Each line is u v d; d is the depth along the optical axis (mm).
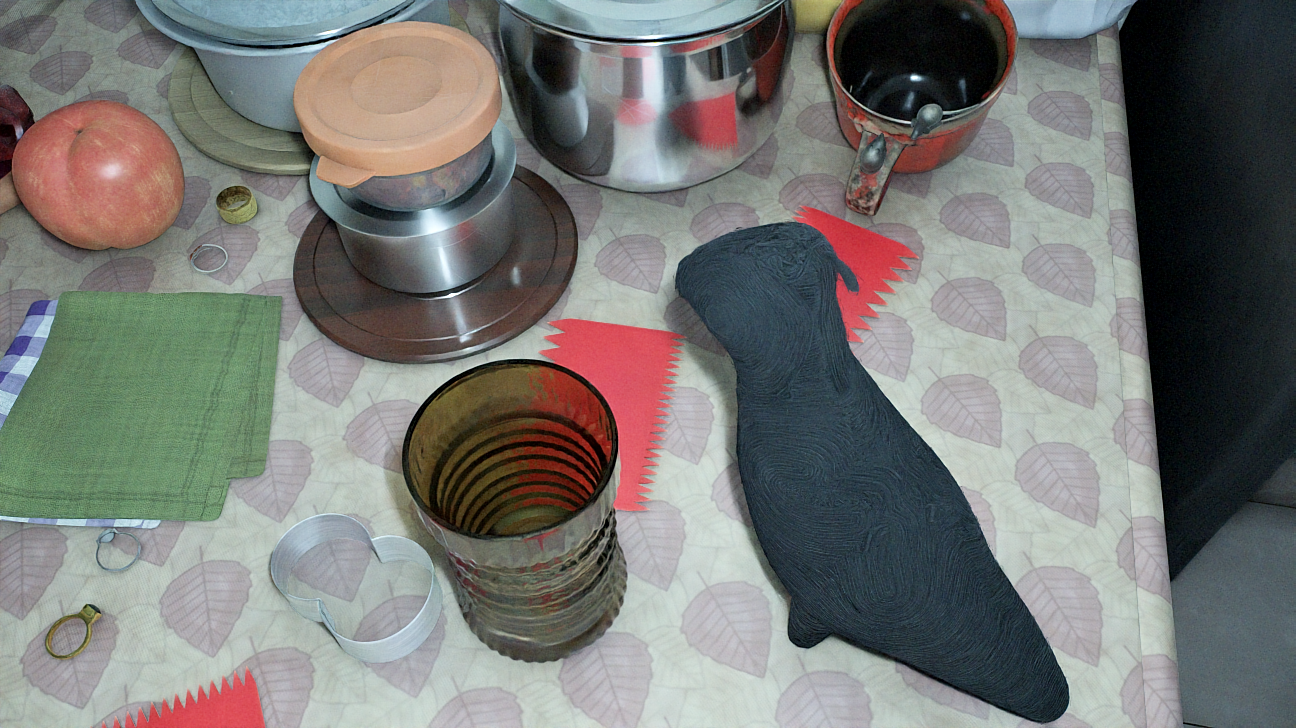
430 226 538
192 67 707
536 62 559
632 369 555
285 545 482
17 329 584
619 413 538
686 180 599
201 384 549
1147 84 733
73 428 532
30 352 565
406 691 457
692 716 447
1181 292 638
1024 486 510
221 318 575
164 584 490
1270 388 526
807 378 363
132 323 572
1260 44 597
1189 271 633
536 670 461
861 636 417
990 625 412
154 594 487
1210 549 1309
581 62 542
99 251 619
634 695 454
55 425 531
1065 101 677
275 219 631
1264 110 582
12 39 744
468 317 572
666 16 534
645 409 540
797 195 632
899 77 655
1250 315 557
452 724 448
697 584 483
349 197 560
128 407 540
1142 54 749
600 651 466
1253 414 538
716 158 593
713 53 539
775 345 353
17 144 575
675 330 573
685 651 465
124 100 701
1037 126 663
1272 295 540
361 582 488
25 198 572
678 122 562
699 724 445
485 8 752
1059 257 597
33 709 456
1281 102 567
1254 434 541
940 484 404
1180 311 635
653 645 467
